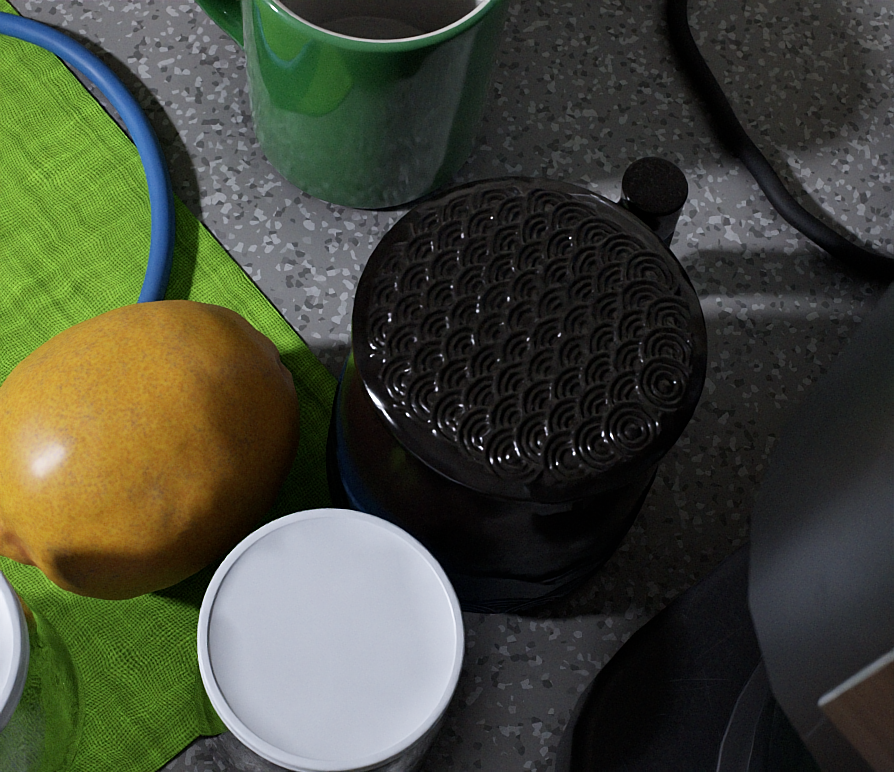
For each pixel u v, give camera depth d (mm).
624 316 383
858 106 537
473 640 453
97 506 393
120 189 501
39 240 492
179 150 509
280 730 353
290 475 467
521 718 445
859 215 519
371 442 394
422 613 367
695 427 485
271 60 444
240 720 353
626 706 403
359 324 377
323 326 489
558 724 445
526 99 527
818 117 534
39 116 510
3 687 351
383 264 384
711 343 496
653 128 526
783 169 524
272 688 357
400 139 463
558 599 460
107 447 392
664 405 376
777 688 220
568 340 379
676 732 401
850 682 191
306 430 473
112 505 393
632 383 377
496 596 429
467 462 365
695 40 542
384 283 381
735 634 413
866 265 503
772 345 498
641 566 466
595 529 402
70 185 500
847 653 193
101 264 490
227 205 503
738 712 402
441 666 363
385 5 521
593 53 537
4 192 498
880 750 195
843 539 188
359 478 414
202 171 507
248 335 425
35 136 506
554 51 536
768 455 483
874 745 195
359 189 490
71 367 402
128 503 394
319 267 496
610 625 458
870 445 179
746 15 549
